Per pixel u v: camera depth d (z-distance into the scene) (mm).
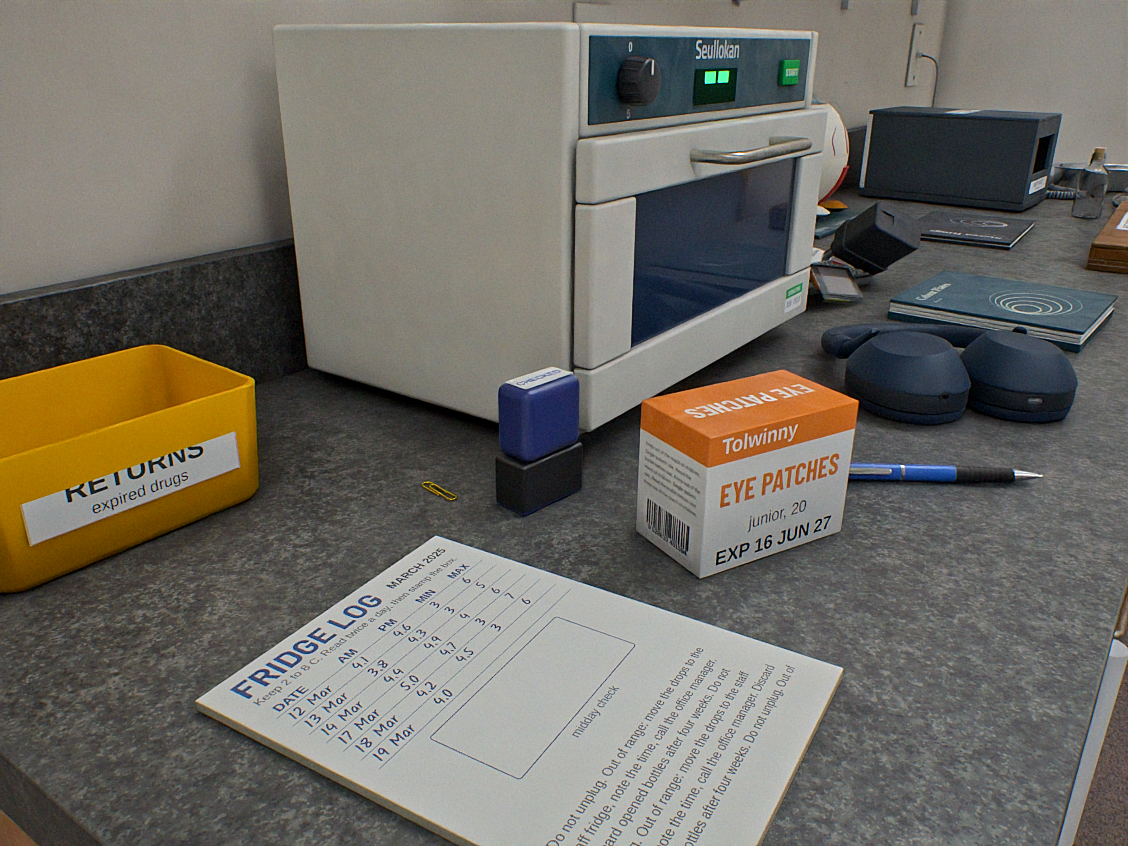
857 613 418
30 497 415
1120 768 1508
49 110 544
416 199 570
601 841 292
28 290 553
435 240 571
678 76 569
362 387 687
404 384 630
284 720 343
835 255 982
